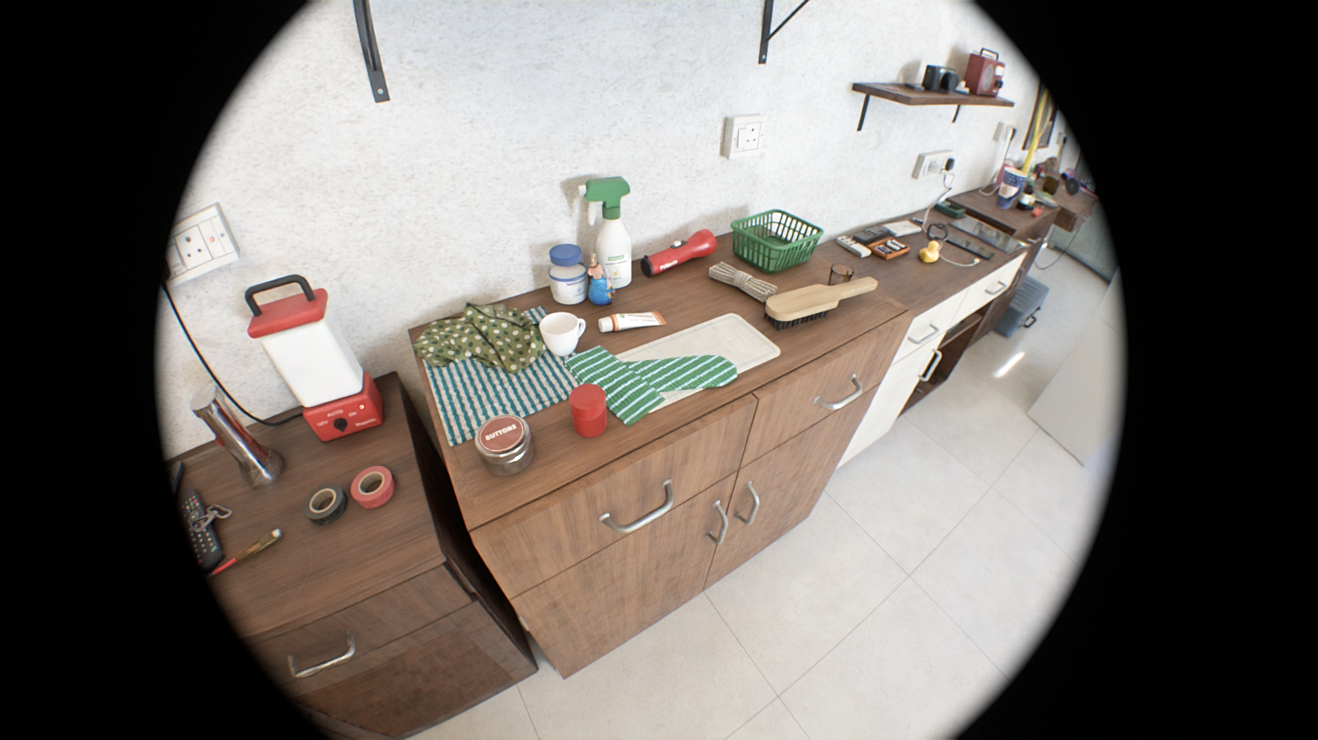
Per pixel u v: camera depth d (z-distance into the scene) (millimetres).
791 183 1106
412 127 598
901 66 1062
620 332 776
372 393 691
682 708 1043
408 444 682
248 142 484
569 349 702
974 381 1967
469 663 821
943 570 1296
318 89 501
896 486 1545
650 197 902
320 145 543
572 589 705
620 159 814
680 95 798
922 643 1133
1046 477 1539
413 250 705
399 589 546
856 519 1450
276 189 540
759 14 773
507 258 809
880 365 885
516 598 619
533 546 555
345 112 538
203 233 487
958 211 1509
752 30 788
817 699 1046
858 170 1227
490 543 499
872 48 972
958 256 1282
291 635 481
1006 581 1245
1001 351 2141
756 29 791
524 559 563
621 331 778
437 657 719
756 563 1342
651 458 585
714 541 882
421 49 543
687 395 657
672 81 772
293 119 504
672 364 702
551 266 871
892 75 1065
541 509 518
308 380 603
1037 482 1525
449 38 553
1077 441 1574
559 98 688
